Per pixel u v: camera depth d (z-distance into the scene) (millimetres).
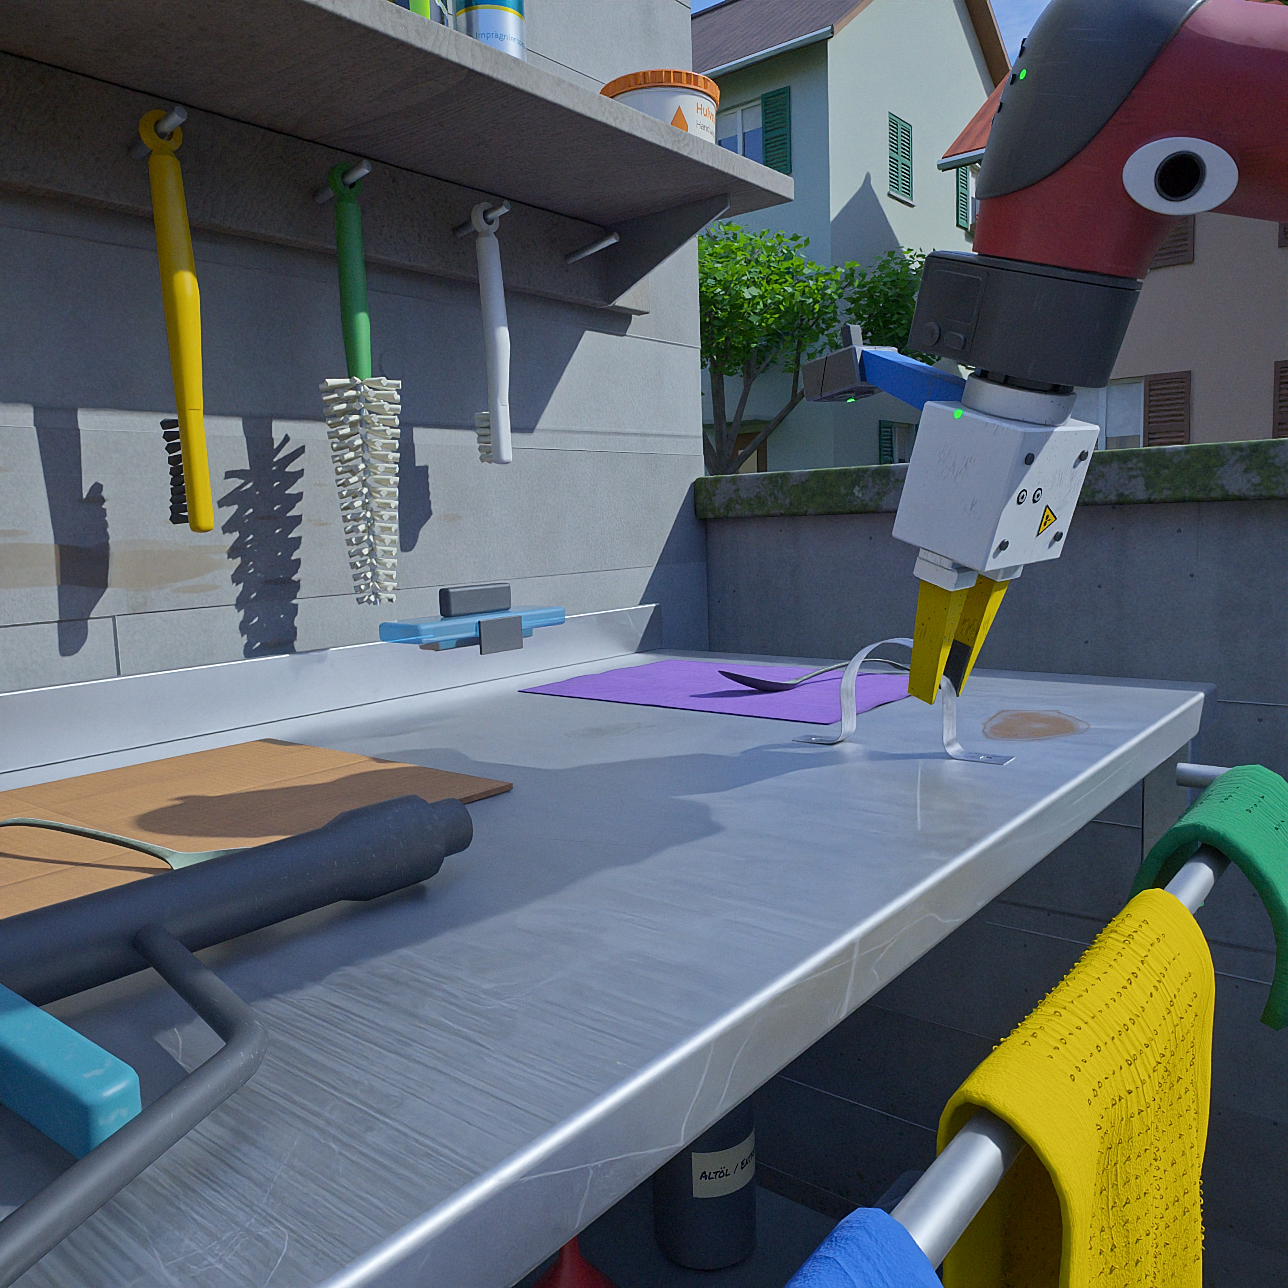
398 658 883
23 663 680
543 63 1016
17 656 677
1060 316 494
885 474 1077
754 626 1230
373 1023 305
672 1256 994
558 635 1033
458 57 679
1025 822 487
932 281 543
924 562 566
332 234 817
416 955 352
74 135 668
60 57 649
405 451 908
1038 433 517
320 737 730
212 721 757
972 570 562
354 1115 257
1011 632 1040
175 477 705
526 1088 267
